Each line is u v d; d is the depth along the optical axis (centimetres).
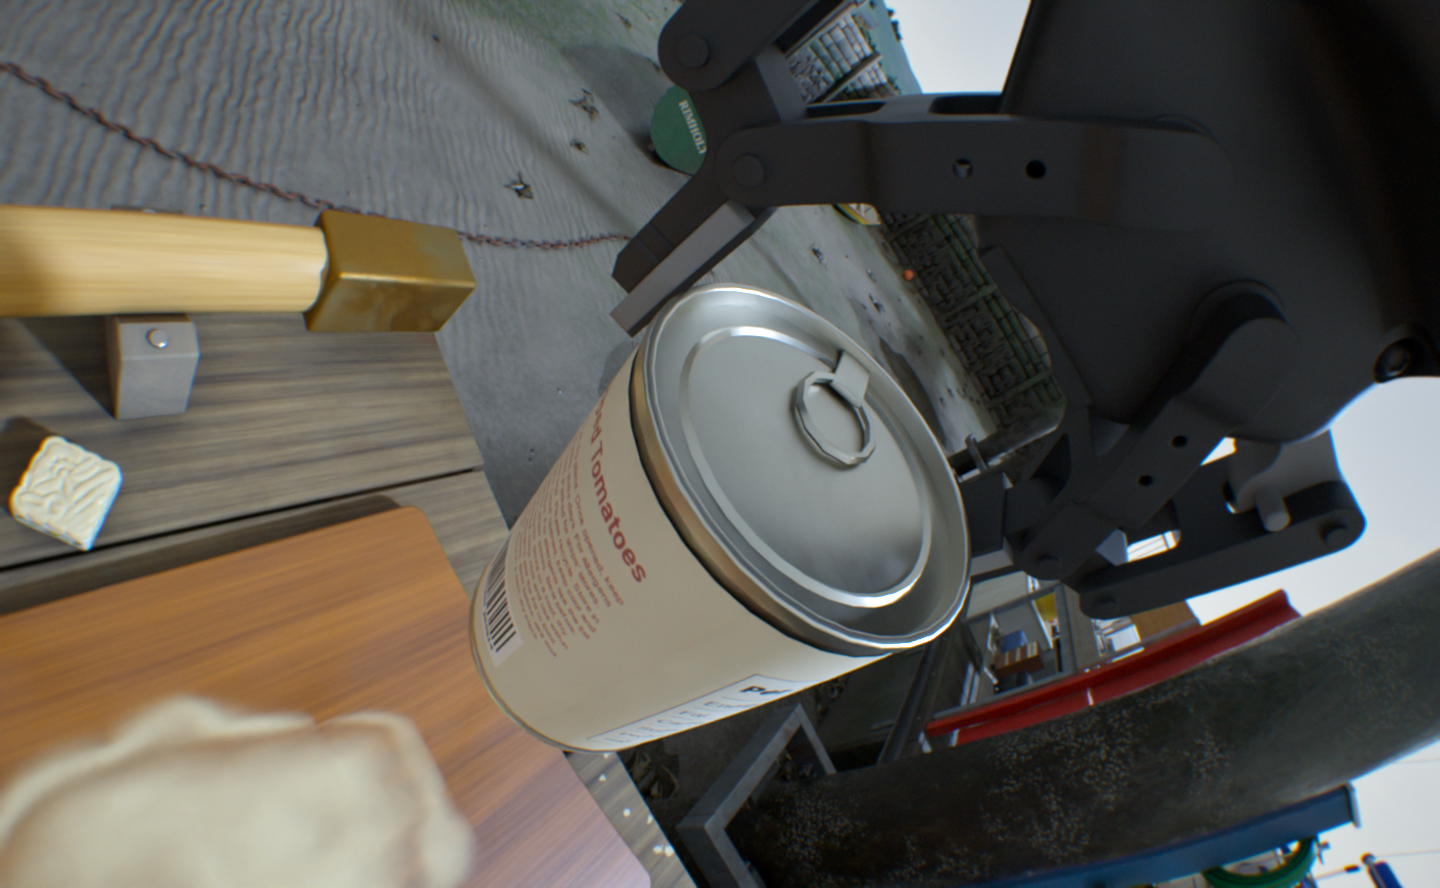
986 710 247.4
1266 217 5.1
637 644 9.1
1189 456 7.0
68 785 12.9
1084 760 109.6
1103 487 8.1
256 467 27.1
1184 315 6.4
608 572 8.8
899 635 8.5
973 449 908.4
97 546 18.9
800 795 160.9
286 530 27.1
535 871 26.9
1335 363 5.6
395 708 26.2
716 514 7.9
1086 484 8.6
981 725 246.6
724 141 7.7
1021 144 5.7
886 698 346.3
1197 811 88.7
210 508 24.1
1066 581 10.8
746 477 8.6
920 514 10.9
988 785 122.6
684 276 9.7
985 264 7.5
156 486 22.1
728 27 6.6
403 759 25.1
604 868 30.0
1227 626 186.9
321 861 19.2
